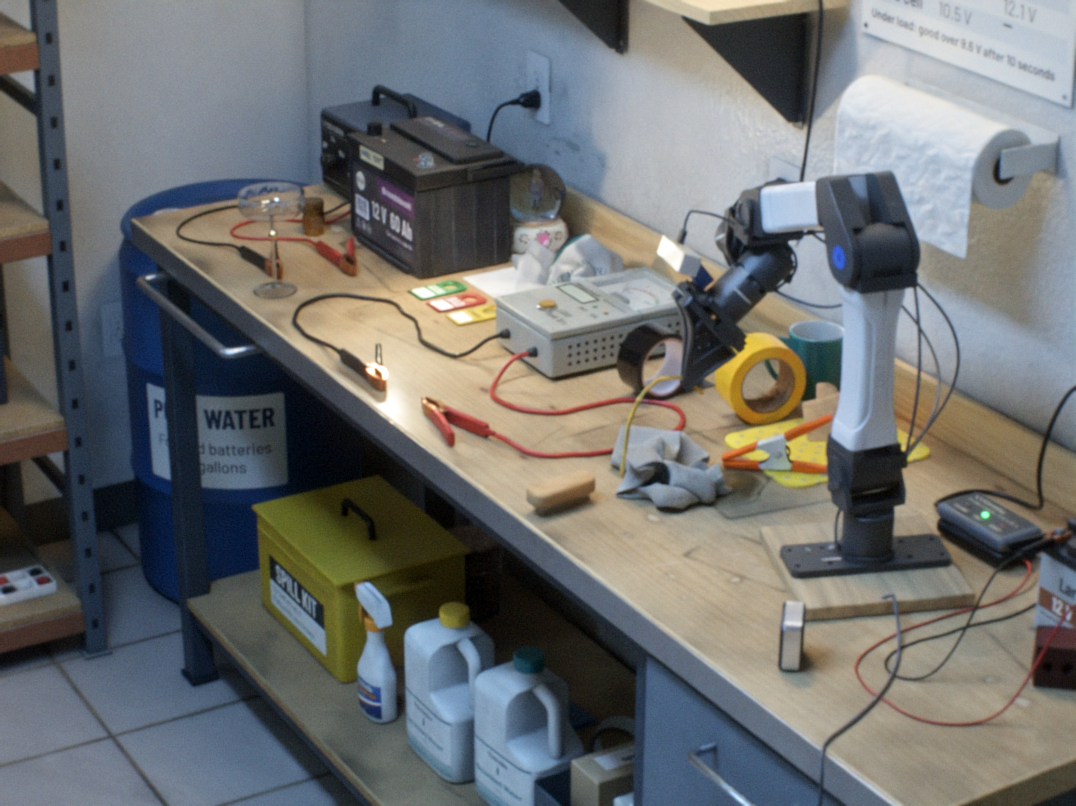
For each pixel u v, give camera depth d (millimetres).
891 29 2994
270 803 3853
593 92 3702
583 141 3762
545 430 3087
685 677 2562
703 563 2731
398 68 4302
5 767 3940
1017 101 2811
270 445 4315
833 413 3051
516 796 3442
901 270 2560
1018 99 2809
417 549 3896
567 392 3207
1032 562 2728
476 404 3168
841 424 2644
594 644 3997
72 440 4127
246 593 4165
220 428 4288
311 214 3794
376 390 3212
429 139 3672
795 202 2684
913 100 2842
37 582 4283
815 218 2642
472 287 3589
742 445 3032
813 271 3273
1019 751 2335
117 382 4699
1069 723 2384
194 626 4170
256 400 4271
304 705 3802
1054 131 2763
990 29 2820
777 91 3172
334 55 4540
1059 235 2795
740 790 2533
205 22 4521
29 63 3831
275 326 3435
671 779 2666
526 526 2828
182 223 3861
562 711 3400
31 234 3945
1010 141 2732
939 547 2705
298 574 3929
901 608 2610
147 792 3877
